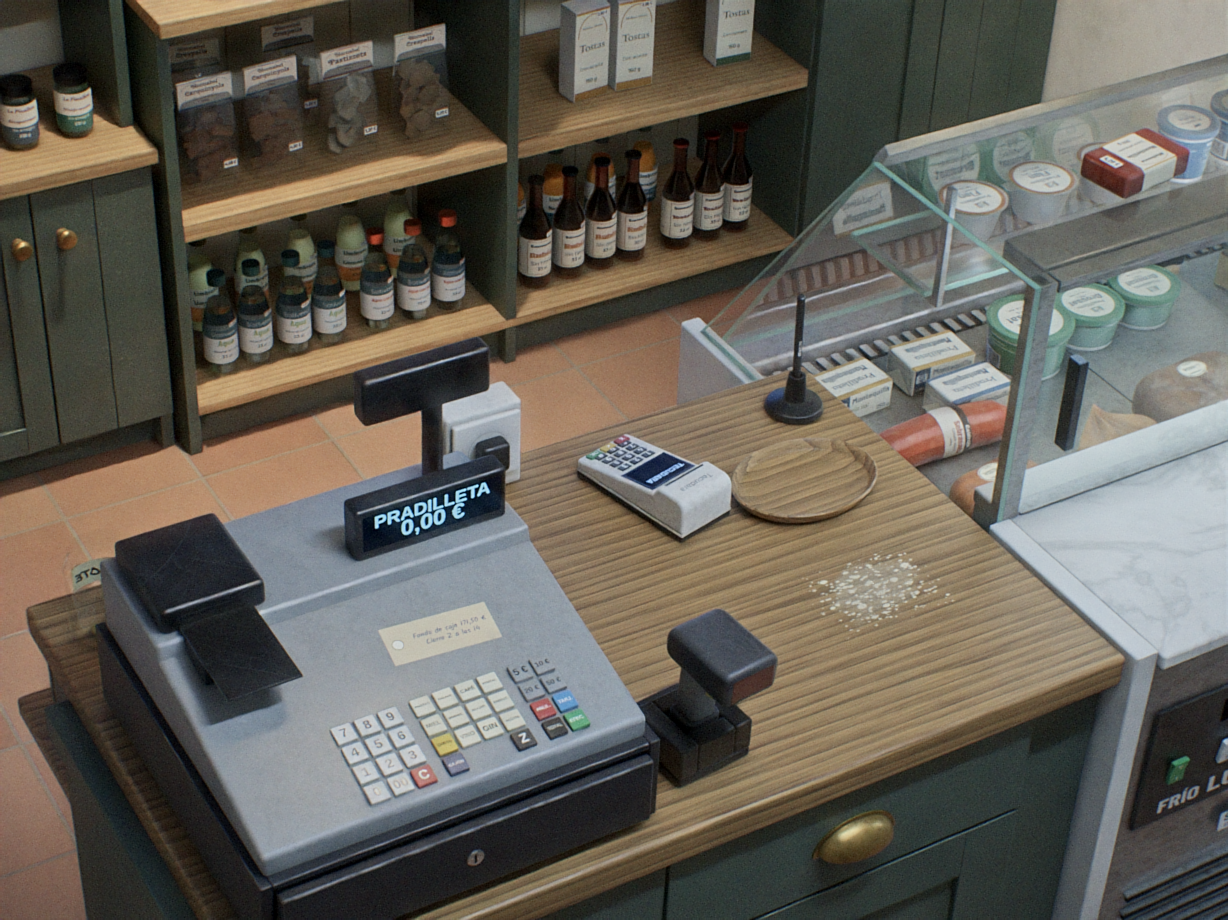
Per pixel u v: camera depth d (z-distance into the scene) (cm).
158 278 408.3
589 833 230.5
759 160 480.3
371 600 233.9
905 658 256.9
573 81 439.2
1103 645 259.8
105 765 244.5
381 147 426.2
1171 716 267.3
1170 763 272.7
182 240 403.8
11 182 383.1
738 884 246.9
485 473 238.3
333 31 440.3
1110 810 272.0
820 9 446.9
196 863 229.6
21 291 395.9
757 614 261.8
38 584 400.1
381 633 231.4
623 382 453.0
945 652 257.9
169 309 415.7
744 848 244.0
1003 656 257.8
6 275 392.8
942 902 270.6
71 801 270.2
